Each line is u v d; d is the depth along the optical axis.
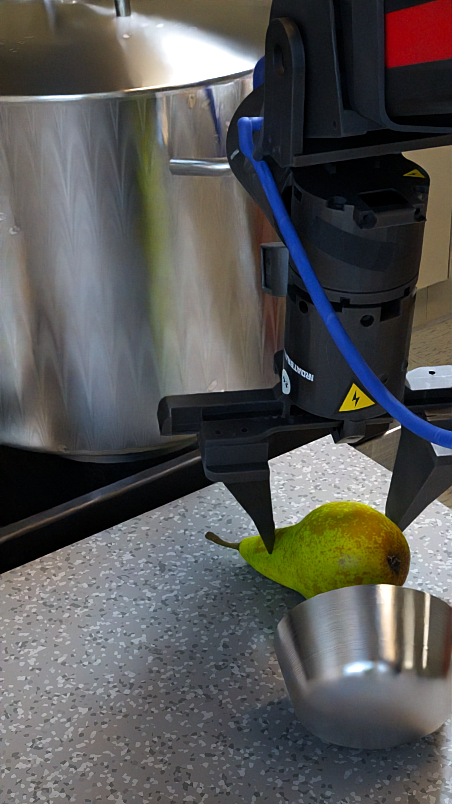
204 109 0.624
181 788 0.499
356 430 0.526
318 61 0.427
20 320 0.669
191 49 0.638
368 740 0.501
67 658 0.572
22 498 0.750
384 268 0.482
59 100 0.597
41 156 0.616
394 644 0.475
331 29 0.410
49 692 0.552
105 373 0.681
